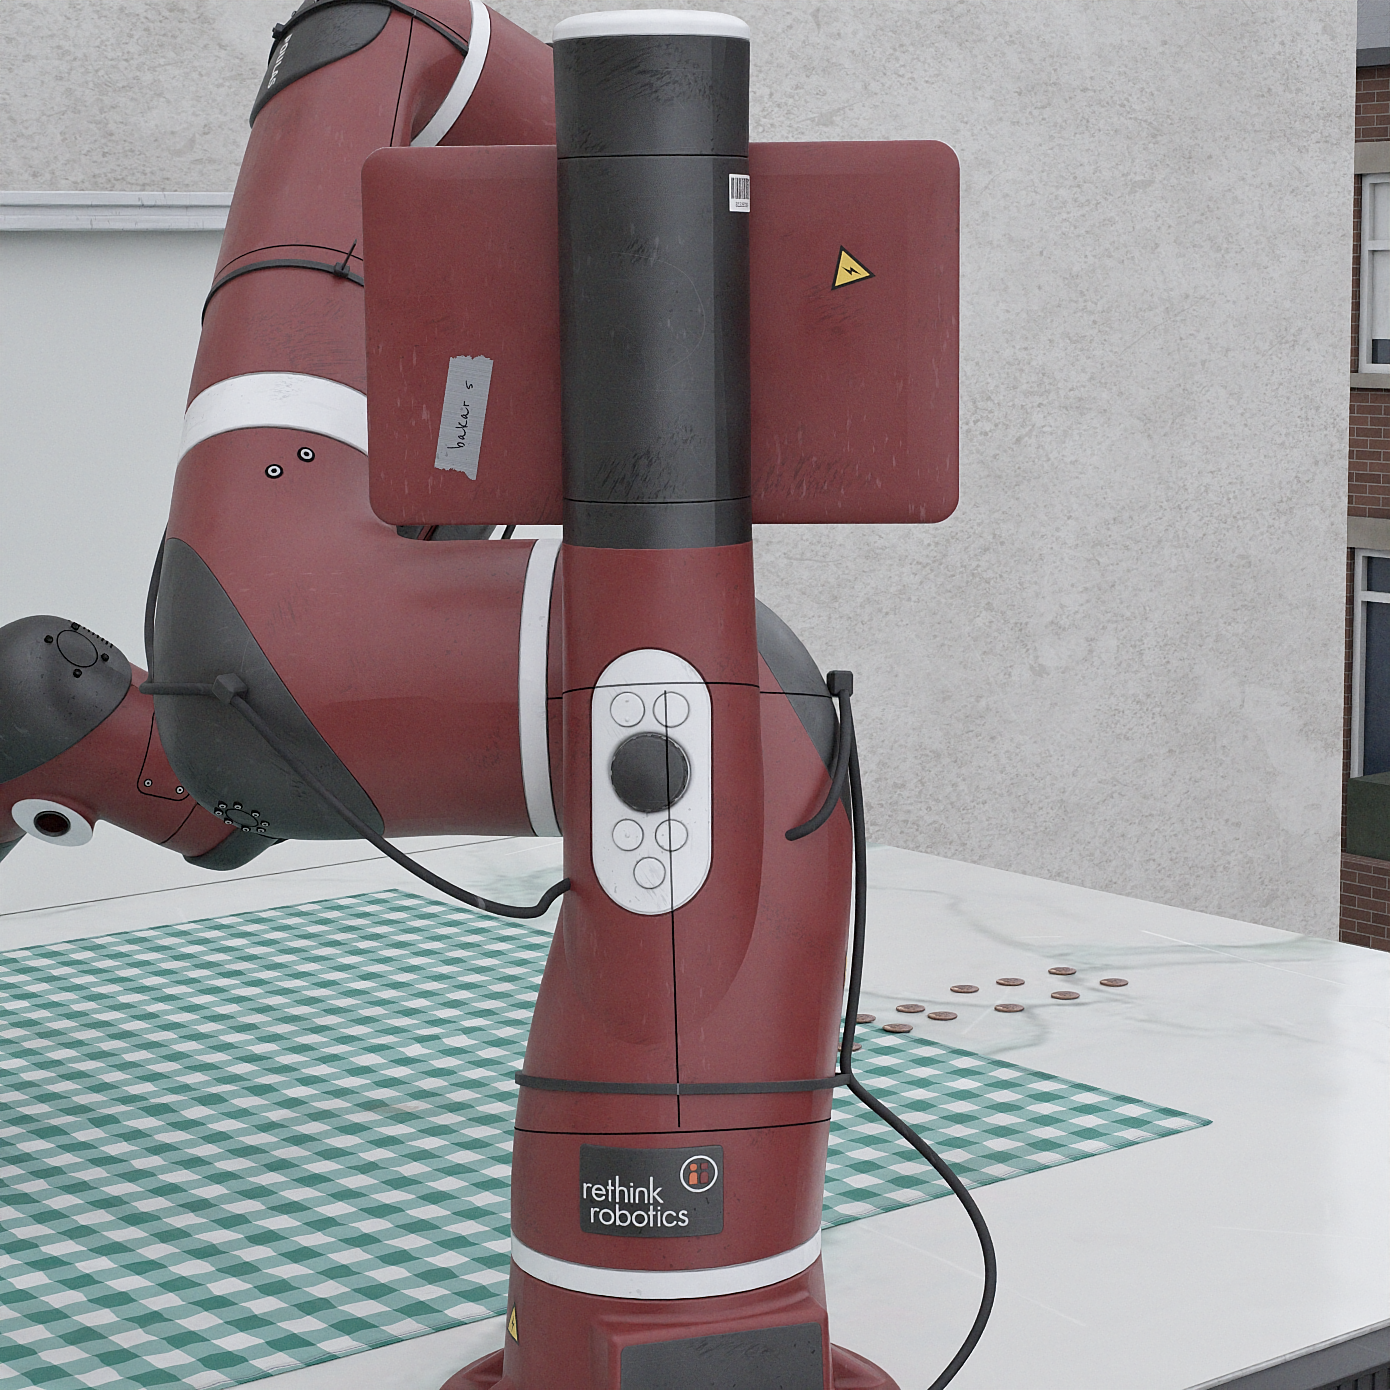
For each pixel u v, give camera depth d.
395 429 1.302
